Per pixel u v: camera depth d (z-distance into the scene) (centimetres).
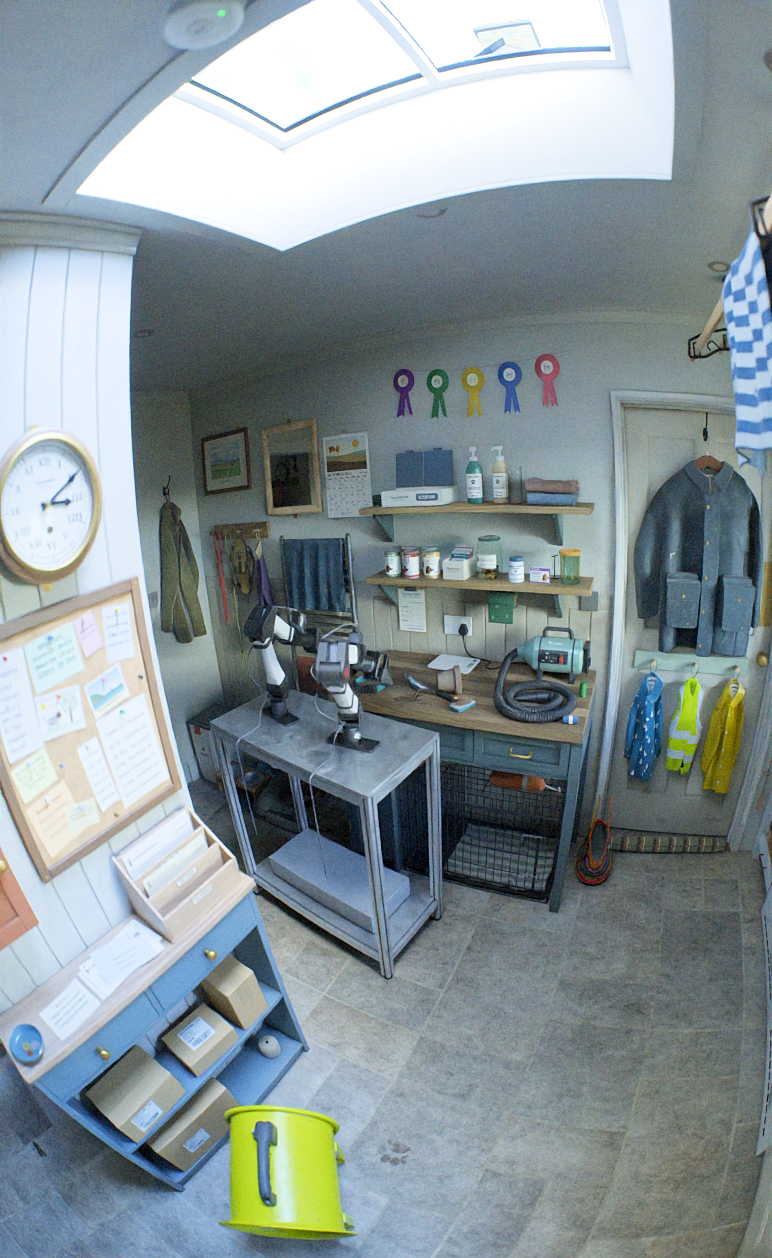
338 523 262.7
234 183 91.2
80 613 86.5
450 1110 108.9
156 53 29.1
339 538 252.7
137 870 95.3
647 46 33.9
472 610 238.9
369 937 176.4
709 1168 51.2
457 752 196.2
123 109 37.8
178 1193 64.8
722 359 152.5
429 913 190.2
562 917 189.2
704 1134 66.3
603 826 216.4
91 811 87.6
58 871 76.8
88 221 67.3
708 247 92.6
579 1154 80.4
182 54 30.8
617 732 226.8
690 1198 43.3
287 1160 69.4
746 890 166.3
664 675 208.9
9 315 60.0
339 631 279.8
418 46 63.5
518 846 238.2
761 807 183.6
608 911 185.6
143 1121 66.0
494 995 156.0
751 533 170.3
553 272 139.2
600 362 180.6
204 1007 108.7
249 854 212.7
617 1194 59.2
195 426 297.5
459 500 228.3
